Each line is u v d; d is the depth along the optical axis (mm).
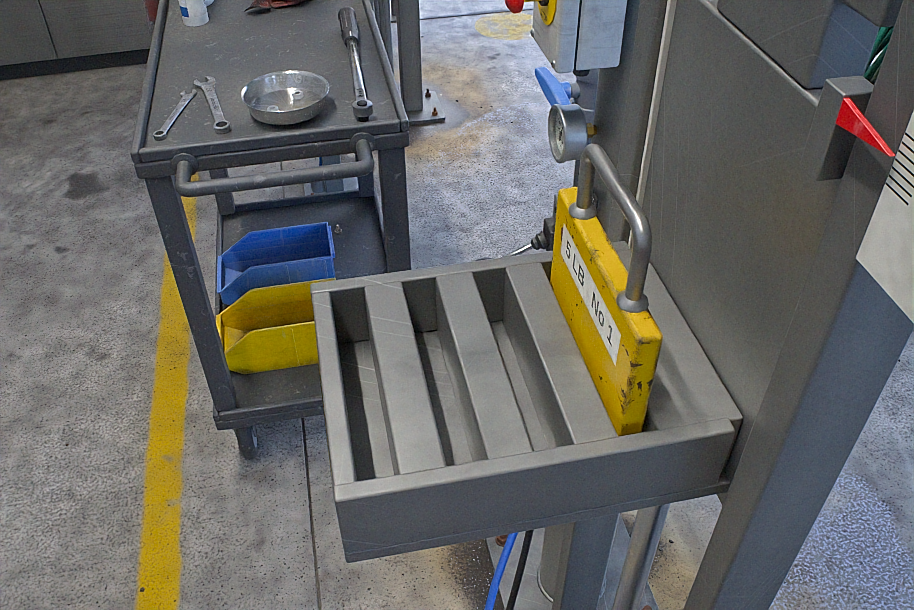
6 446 1929
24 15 3154
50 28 3208
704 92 484
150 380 2087
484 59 3436
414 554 1711
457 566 1689
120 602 1631
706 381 514
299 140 1326
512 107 3125
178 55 1590
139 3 3219
